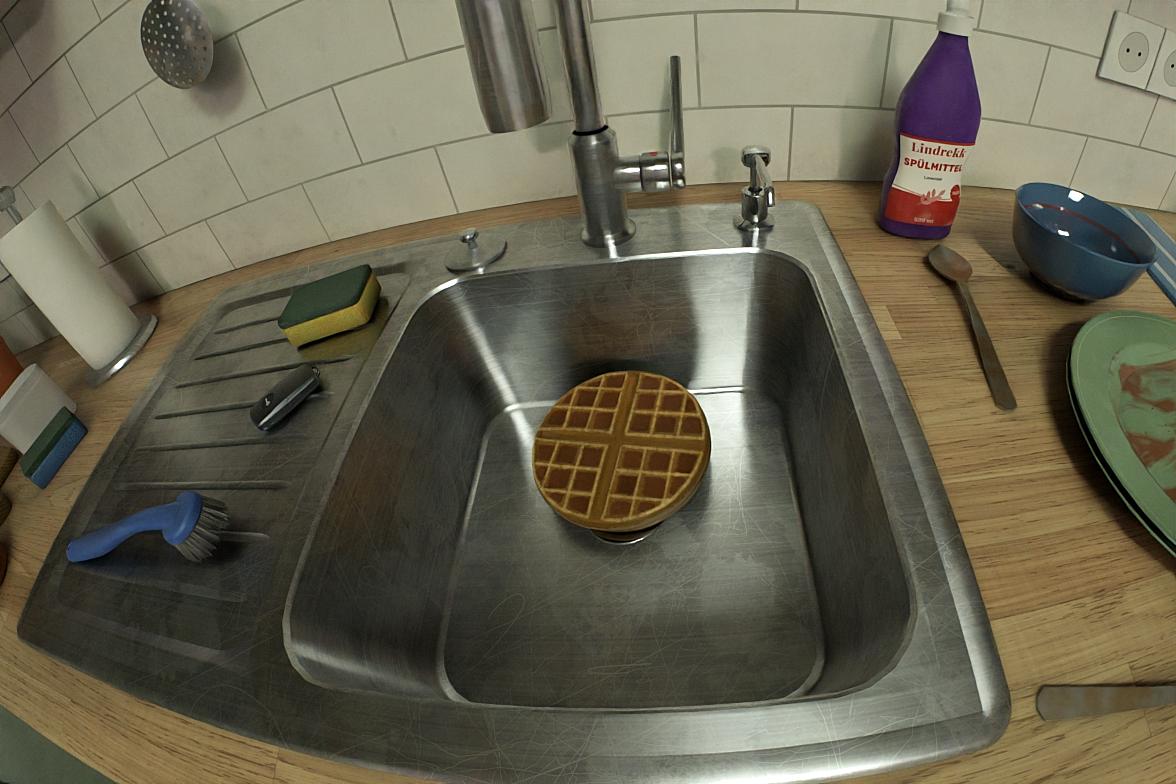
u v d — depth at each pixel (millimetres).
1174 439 261
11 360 384
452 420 460
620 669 365
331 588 267
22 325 484
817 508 398
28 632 180
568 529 449
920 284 393
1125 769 155
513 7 157
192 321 454
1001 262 417
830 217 470
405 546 358
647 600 403
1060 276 344
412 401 394
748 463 488
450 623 389
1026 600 219
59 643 183
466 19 156
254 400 348
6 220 333
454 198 513
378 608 310
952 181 392
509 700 348
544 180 510
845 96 450
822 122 474
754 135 485
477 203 522
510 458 505
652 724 195
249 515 274
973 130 351
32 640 177
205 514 243
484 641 380
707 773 179
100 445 322
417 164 473
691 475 428
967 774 170
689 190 520
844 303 374
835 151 500
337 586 273
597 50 405
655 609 397
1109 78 392
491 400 527
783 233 446
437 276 435
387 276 459
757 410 532
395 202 504
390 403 362
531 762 182
